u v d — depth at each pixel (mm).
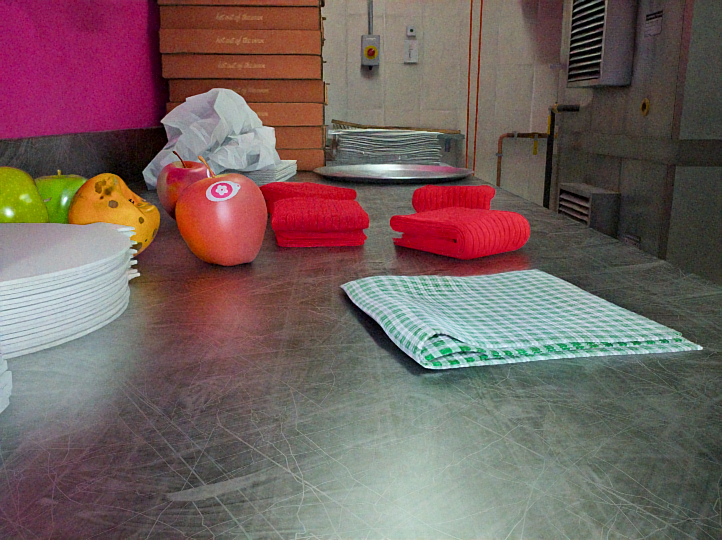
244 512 220
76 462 251
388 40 3588
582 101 2563
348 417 290
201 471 246
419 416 291
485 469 248
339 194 853
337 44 3582
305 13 1417
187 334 397
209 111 1249
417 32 3585
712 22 1780
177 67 1414
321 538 207
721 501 227
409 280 476
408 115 3684
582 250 649
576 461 254
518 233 625
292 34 1405
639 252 641
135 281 521
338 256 616
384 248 653
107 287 412
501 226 612
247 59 1419
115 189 569
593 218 2240
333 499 228
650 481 240
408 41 3573
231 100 1239
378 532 210
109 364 349
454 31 3592
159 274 544
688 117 1836
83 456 255
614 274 552
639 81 2084
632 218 2141
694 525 214
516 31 3606
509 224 618
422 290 467
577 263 592
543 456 258
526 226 632
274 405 302
